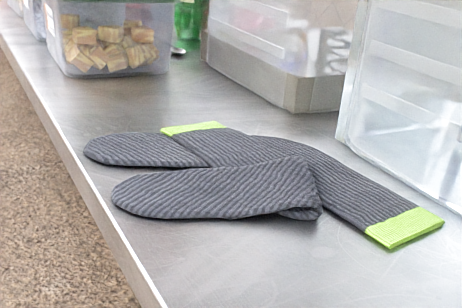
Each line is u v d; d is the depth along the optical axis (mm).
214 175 414
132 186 394
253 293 301
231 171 421
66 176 825
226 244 344
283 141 501
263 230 364
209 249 337
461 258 352
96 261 634
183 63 753
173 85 653
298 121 571
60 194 773
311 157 468
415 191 439
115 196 379
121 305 567
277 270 323
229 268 321
